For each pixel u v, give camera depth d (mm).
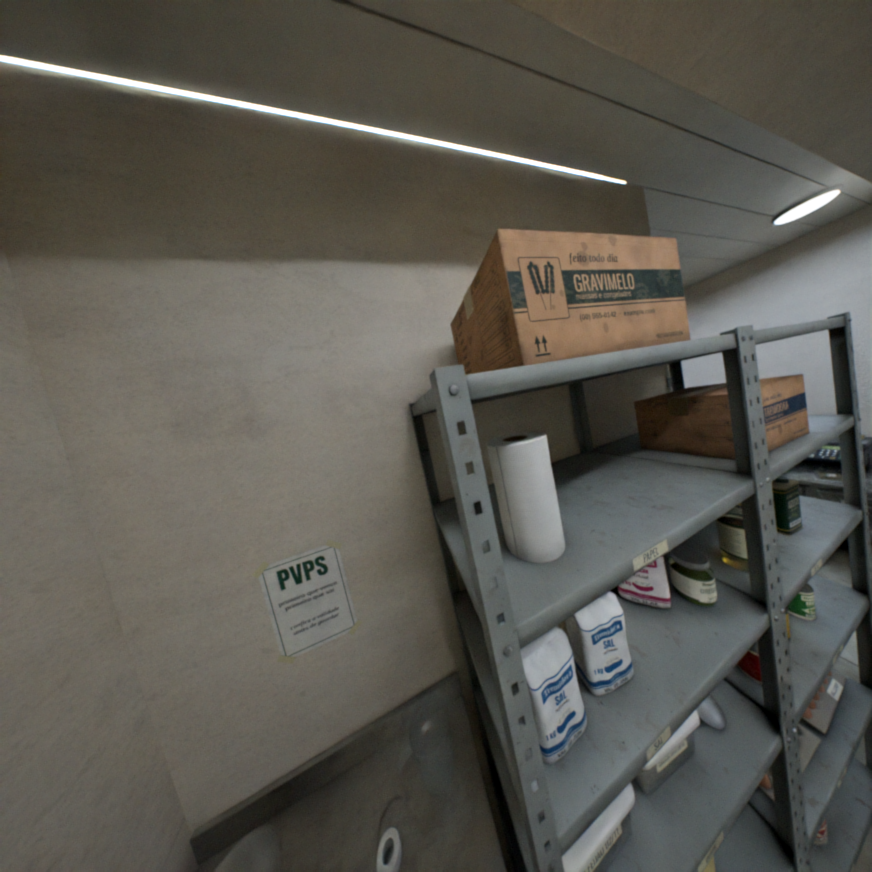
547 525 339
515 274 321
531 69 582
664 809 418
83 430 445
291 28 449
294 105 555
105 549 453
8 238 415
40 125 429
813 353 1908
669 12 387
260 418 543
